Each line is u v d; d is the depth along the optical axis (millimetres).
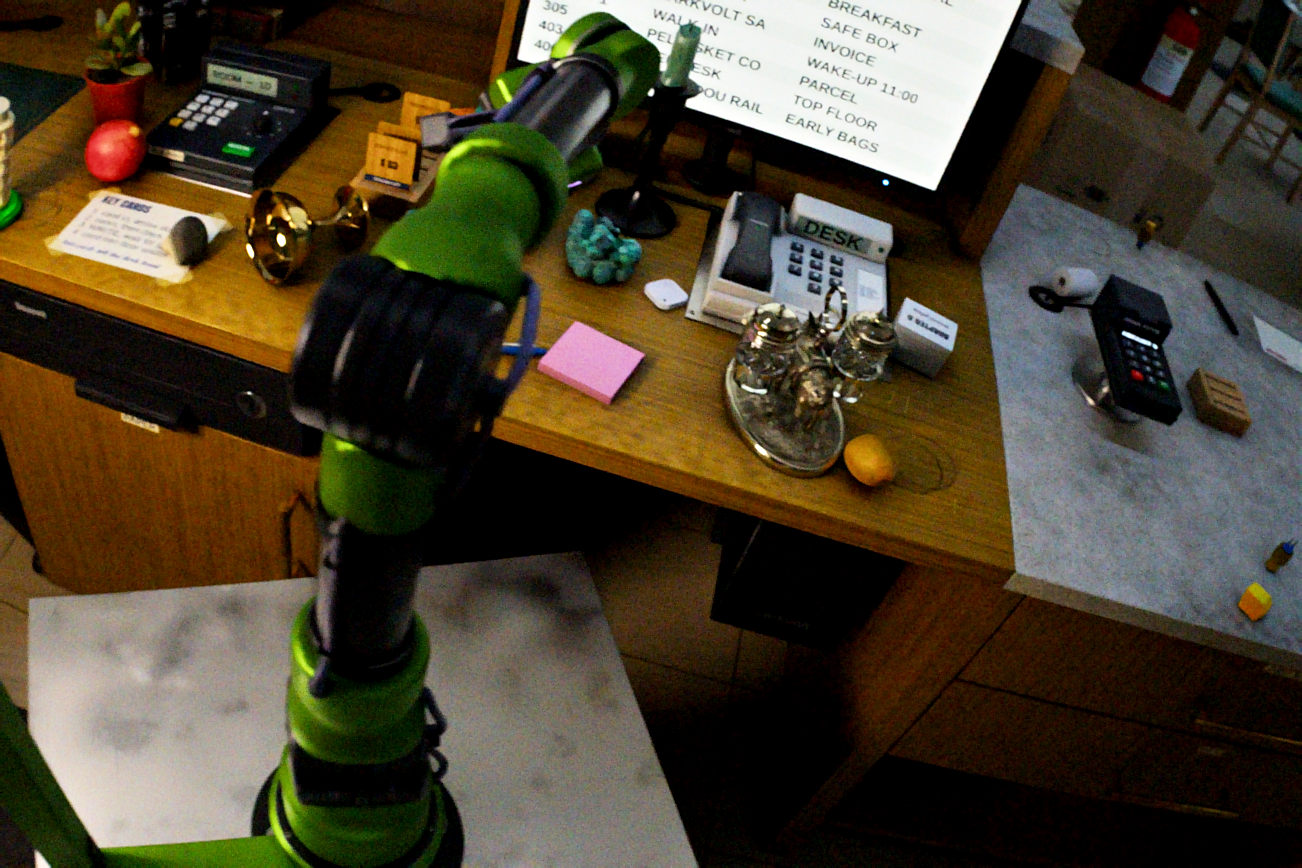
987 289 1283
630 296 1078
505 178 444
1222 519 1081
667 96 1051
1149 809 1532
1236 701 1058
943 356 1087
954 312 1221
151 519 1166
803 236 1183
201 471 1080
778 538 1254
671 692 1642
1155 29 2994
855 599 1308
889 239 1170
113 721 769
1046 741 1160
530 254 1087
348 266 386
